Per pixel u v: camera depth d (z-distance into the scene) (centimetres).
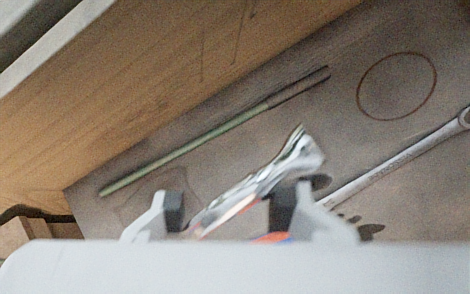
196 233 14.3
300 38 46.7
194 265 11.2
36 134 38.3
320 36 46.8
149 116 49.0
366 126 47.0
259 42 41.9
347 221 50.0
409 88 44.6
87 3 24.9
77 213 65.6
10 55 29.4
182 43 33.9
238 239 56.0
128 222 62.3
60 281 12.7
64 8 27.2
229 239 56.5
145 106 44.9
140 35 29.4
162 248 12.2
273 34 41.5
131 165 59.9
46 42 26.6
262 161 52.5
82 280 12.4
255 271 10.3
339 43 46.2
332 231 11.3
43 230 79.7
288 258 10.3
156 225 15.2
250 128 52.1
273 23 38.7
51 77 29.4
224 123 51.9
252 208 54.3
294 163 10.3
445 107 43.7
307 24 43.3
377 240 49.2
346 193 48.6
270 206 14.5
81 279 12.4
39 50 26.9
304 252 10.2
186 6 28.5
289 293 9.5
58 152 46.4
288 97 48.2
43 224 81.1
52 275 13.1
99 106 38.8
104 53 29.6
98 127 44.4
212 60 40.7
